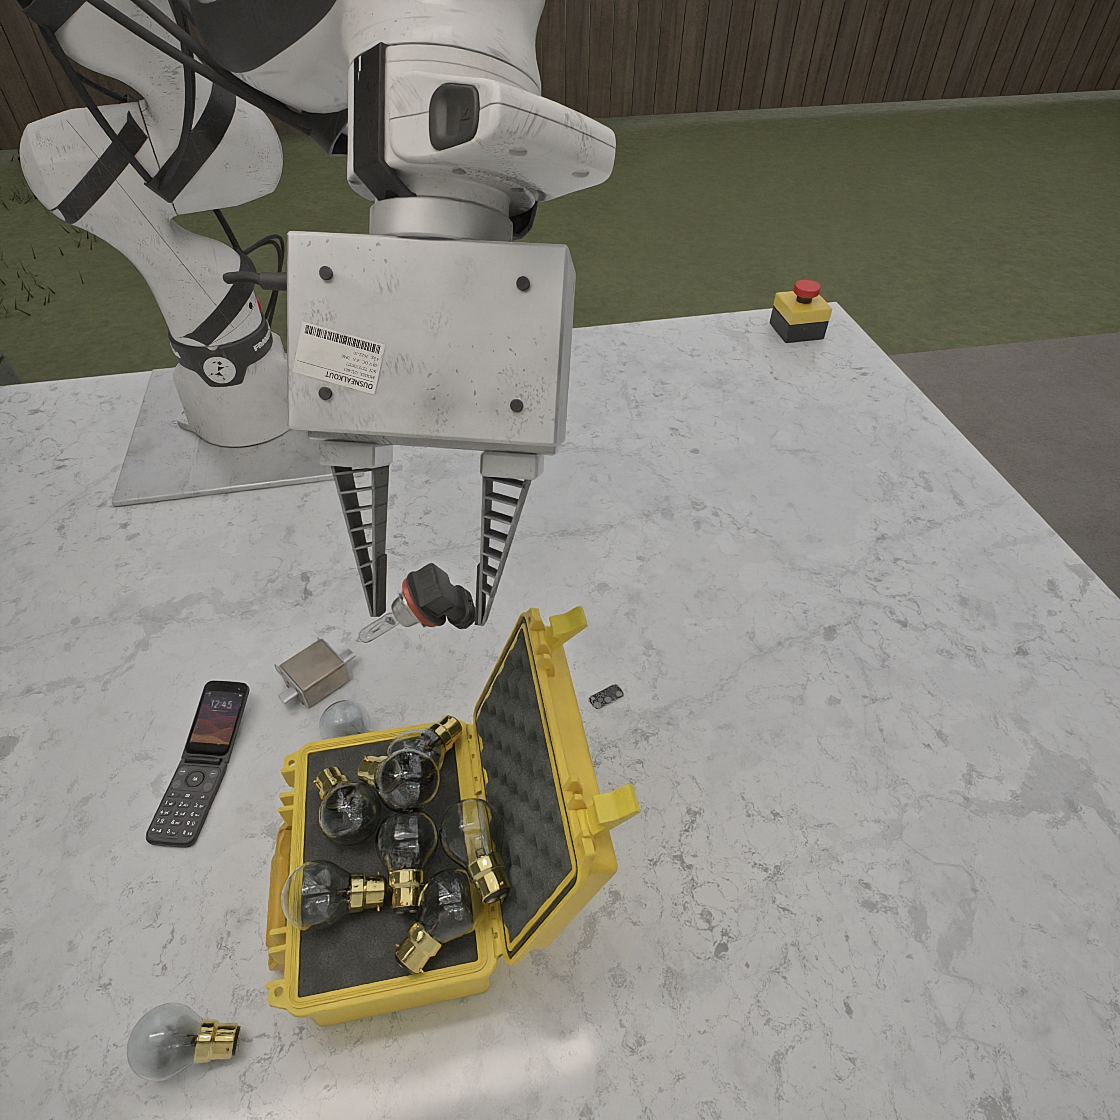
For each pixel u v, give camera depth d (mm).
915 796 671
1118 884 618
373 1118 509
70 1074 526
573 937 589
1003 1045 539
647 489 961
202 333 899
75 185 755
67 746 704
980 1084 523
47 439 1031
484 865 506
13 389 1115
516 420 343
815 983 567
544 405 341
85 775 684
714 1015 552
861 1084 523
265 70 358
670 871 625
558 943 586
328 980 509
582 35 4476
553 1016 551
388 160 317
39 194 763
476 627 804
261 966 574
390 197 331
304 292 340
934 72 4978
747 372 1151
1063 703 739
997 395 2703
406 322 339
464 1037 542
